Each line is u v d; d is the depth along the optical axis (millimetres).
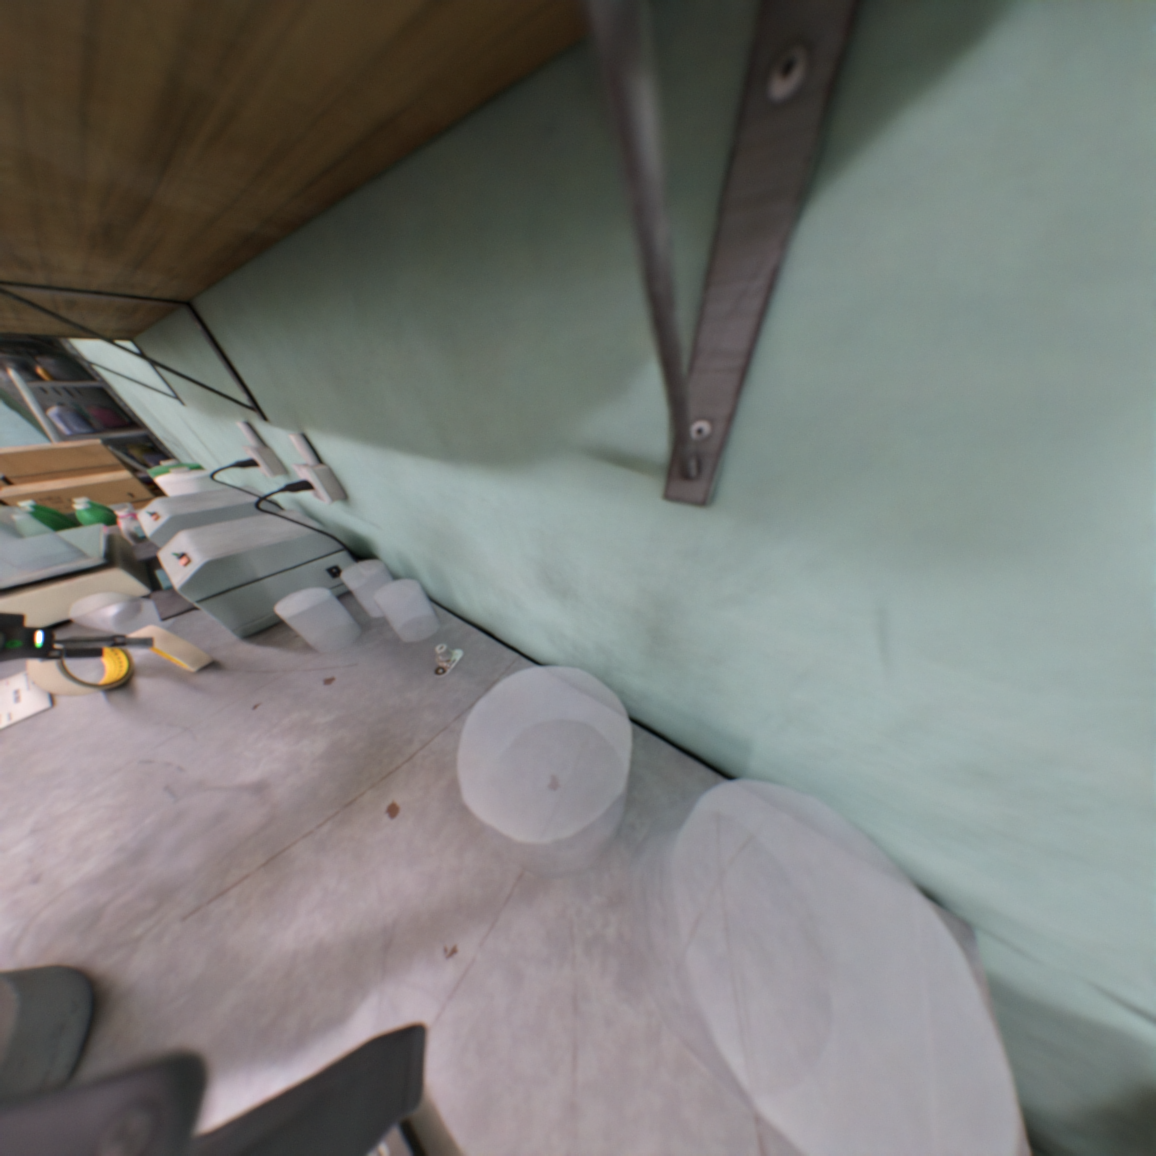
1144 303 81
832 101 90
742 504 170
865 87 86
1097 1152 362
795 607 187
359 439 398
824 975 223
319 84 123
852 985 219
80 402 2889
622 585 267
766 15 85
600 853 281
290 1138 77
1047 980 246
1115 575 110
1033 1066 334
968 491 119
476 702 413
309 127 143
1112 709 131
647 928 242
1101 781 148
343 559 591
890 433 122
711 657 255
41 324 616
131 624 552
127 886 265
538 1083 189
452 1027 206
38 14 98
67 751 363
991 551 125
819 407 129
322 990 219
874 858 284
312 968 227
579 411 194
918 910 249
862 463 132
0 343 2521
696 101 103
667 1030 204
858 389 120
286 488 506
